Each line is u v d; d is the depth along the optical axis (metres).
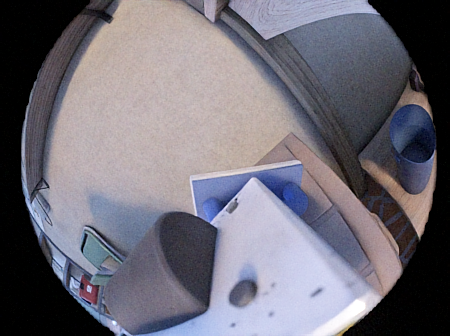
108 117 0.454
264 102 0.492
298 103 0.501
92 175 0.537
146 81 0.427
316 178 0.258
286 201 0.177
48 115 0.373
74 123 0.437
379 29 0.342
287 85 0.446
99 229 0.676
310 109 0.436
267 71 0.450
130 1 0.288
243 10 0.268
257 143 0.549
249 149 0.556
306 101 0.417
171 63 0.414
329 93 0.491
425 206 0.208
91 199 0.588
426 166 0.186
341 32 0.386
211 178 0.193
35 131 0.303
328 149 0.587
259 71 0.449
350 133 0.566
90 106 0.426
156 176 0.567
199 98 0.469
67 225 0.665
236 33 0.393
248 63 0.436
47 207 0.554
